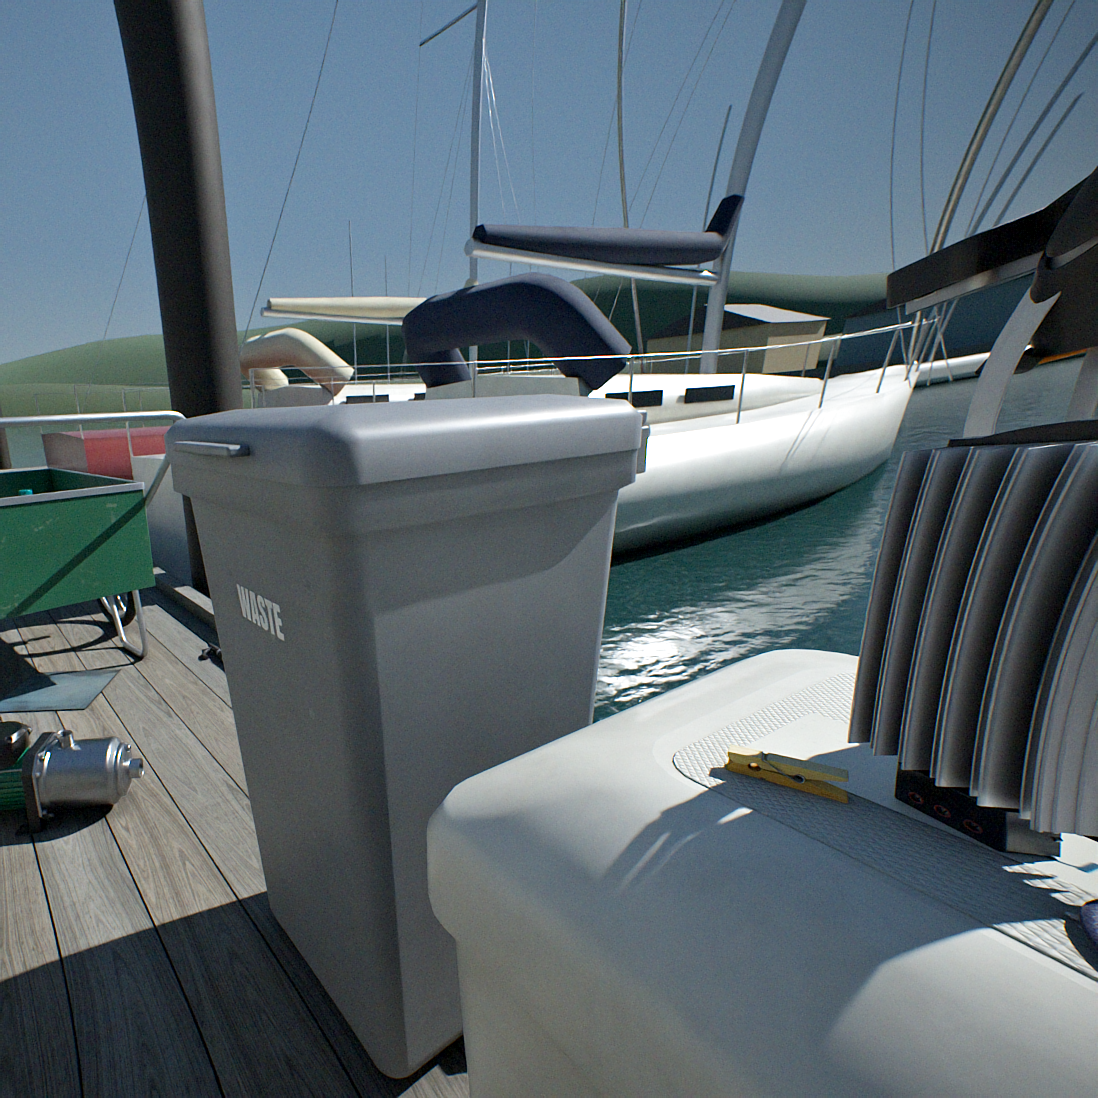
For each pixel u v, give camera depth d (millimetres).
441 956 855
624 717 566
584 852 440
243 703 985
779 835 406
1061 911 378
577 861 438
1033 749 380
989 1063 322
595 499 800
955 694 394
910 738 416
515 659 793
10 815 1512
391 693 697
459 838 504
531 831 471
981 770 390
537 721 846
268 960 1083
